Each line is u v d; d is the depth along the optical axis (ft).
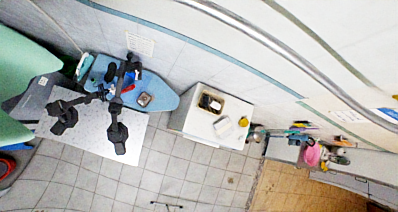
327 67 2.394
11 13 3.980
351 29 1.584
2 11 4.071
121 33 3.388
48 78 4.530
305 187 10.630
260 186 9.359
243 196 8.946
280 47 0.945
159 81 5.380
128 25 3.000
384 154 5.947
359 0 1.319
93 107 4.572
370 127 4.026
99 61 4.787
